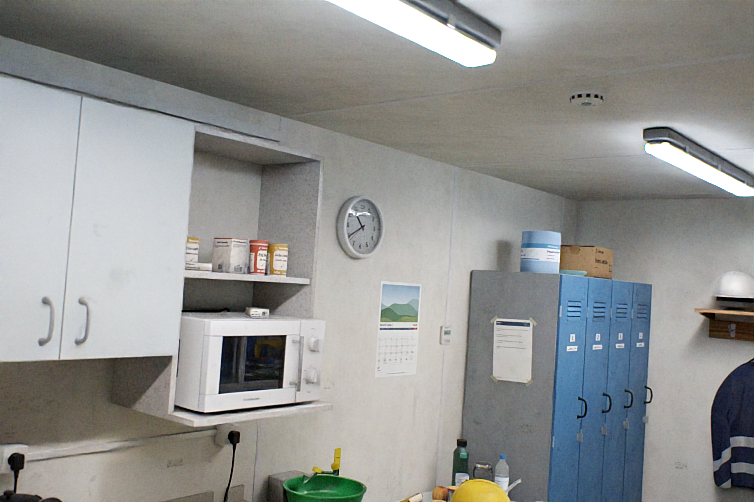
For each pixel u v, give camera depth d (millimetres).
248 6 1674
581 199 4641
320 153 2964
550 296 3505
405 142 3158
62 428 2176
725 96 2141
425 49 1896
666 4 1507
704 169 2899
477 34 1644
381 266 3267
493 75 2086
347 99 2474
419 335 3488
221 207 2598
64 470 2183
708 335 4162
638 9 1542
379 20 1477
